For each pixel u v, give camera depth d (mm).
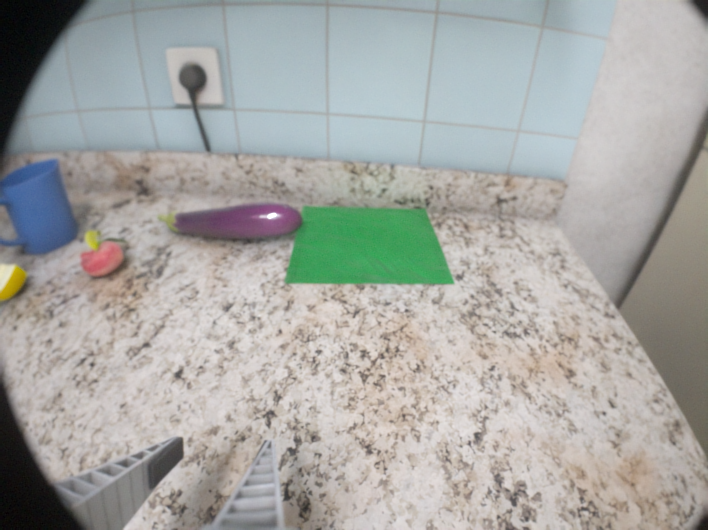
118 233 473
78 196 563
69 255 422
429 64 488
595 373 330
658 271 583
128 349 311
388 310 385
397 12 450
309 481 234
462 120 532
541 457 259
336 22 459
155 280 396
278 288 402
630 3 422
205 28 462
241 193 593
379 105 523
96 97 515
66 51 465
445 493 234
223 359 314
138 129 549
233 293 389
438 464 251
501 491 236
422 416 283
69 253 425
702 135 520
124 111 531
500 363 335
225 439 253
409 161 572
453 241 519
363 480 238
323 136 553
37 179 375
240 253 454
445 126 538
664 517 216
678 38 439
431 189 578
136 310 354
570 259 501
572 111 515
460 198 586
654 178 571
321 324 360
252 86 511
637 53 461
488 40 466
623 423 285
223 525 95
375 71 496
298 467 242
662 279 571
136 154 554
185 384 288
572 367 335
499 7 440
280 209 454
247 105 527
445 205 594
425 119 533
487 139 547
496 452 261
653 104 501
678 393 506
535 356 345
